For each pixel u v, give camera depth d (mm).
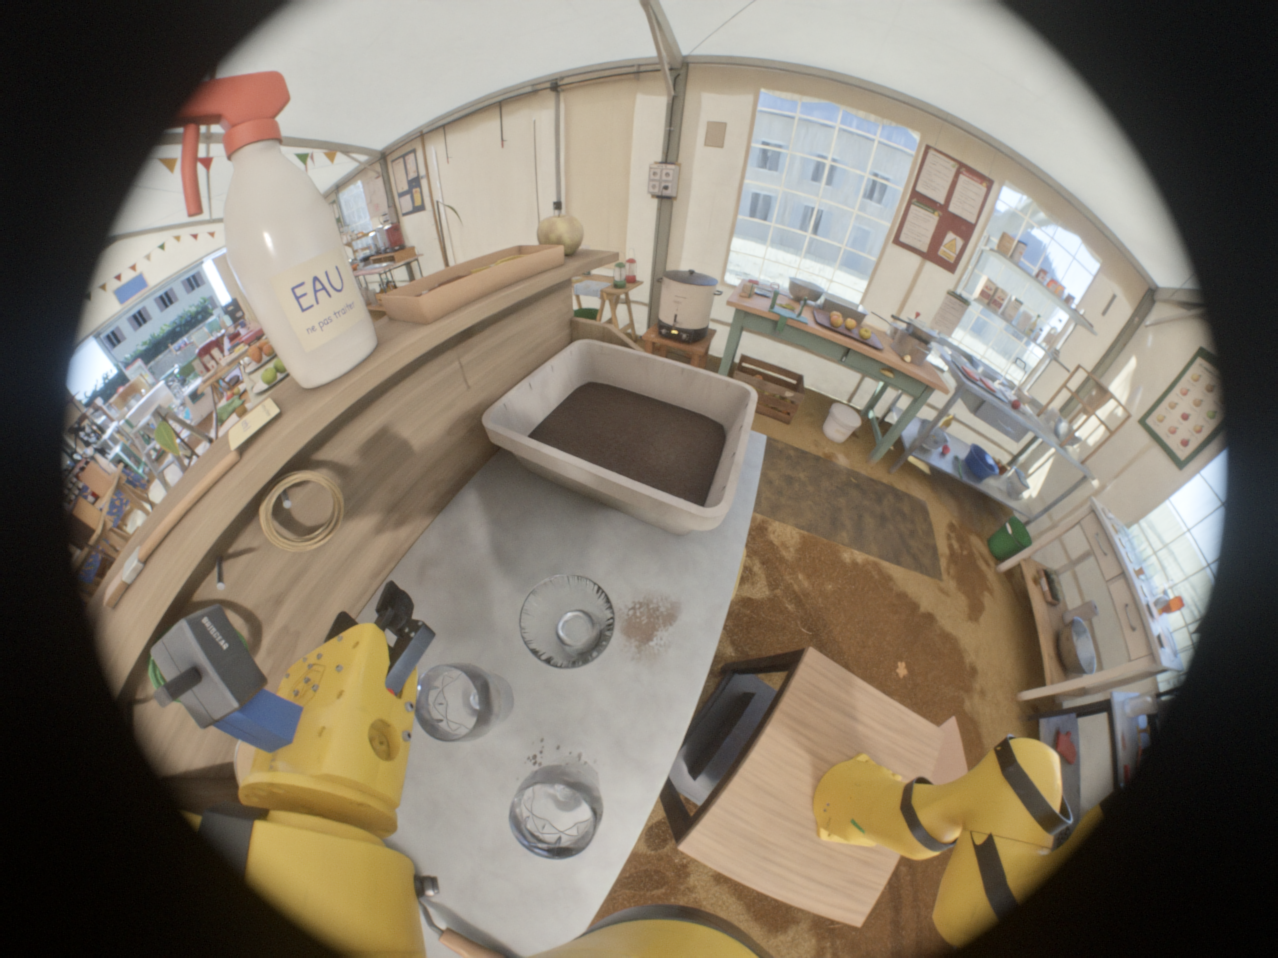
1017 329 905
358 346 175
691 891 368
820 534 1361
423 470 383
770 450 1742
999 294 911
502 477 501
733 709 731
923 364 1283
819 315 1465
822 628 1039
